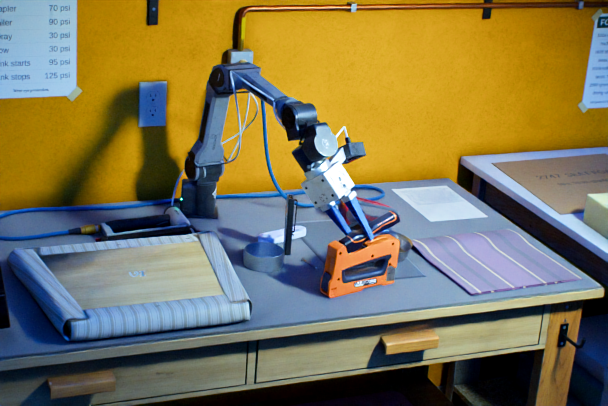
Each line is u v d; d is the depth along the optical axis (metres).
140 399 2.440
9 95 2.859
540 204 3.073
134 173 3.053
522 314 2.740
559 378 2.855
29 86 2.870
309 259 2.793
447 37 3.255
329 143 2.526
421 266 2.800
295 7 3.032
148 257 2.623
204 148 2.913
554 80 3.438
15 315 2.424
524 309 2.737
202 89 3.041
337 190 2.560
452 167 3.413
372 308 2.571
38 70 2.864
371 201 2.977
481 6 3.234
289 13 3.056
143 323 2.360
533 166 3.352
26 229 2.842
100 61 2.915
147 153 3.047
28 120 2.900
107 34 2.897
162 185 3.094
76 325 2.310
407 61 3.235
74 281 2.484
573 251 3.011
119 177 3.042
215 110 2.862
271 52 3.076
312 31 3.098
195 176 2.937
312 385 3.501
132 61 2.945
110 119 2.977
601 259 2.905
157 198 3.102
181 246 2.692
